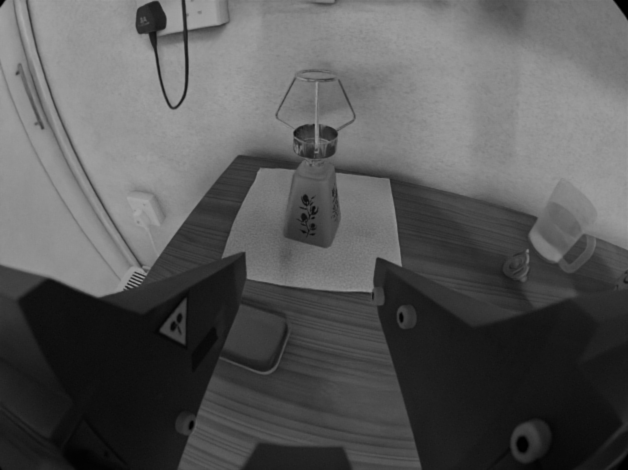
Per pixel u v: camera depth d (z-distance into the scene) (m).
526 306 0.245
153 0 0.243
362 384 0.204
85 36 0.313
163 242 0.788
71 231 0.654
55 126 0.482
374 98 0.335
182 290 0.056
